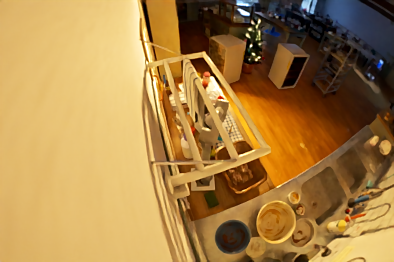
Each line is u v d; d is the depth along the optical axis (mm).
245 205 910
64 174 52
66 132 62
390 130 1216
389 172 780
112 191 96
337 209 844
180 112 520
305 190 1123
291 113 2537
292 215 745
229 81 2882
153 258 112
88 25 99
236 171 1003
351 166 1148
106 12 154
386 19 2604
